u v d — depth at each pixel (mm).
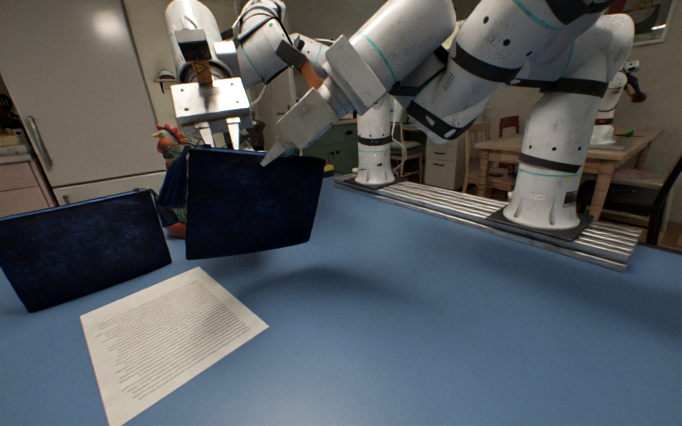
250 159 447
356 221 854
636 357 375
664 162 2282
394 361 389
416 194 960
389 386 355
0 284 626
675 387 335
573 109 558
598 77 535
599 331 418
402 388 352
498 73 390
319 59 969
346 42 375
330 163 3028
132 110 1749
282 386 363
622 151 1511
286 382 367
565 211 631
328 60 391
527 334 420
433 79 467
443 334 428
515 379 355
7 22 1375
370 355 400
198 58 457
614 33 509
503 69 385
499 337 418
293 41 944
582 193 1784
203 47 440
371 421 317
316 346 420
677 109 2158
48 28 1459
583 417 310
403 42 391
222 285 579
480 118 3192
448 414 320
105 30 1589
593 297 487
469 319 455
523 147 656
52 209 513
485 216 738
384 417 320
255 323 471
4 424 336
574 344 399
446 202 852
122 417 336
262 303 519
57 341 457
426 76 469
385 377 367
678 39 2068
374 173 1052
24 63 1439
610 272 551
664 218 2167
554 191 620
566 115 565
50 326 491
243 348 423
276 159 478
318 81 437
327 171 1377
